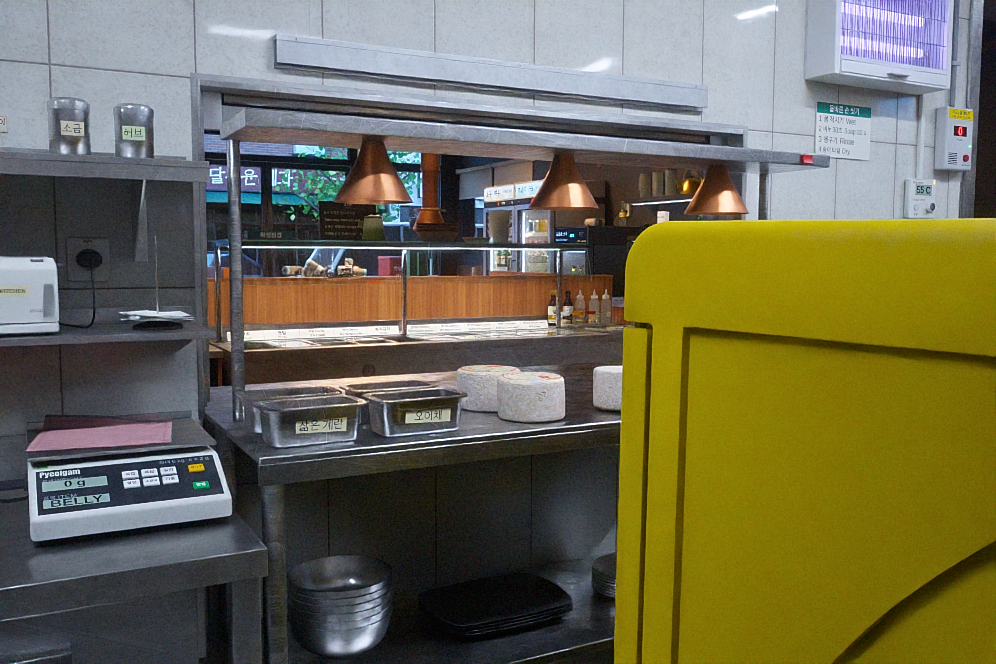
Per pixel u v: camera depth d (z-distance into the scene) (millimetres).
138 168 1448
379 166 1633
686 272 1109
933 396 911
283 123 1484
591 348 4577
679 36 2244
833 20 2359
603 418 1710
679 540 1150
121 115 1483
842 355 980
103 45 1626
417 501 1994
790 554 1040
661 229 1139
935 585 937
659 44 2216
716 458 1109
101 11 1621
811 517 1018
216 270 4049
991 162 4988
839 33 2361
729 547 1102
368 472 1452
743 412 1077
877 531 962
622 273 7666
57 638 1125
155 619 1180
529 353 4404
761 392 1057
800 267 995
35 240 1597
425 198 5903
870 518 967
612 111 2165
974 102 2792
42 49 1581
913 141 2689
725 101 2330
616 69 2161
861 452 970
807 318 992
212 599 1794
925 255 894
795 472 1030
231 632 1248
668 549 1152
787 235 1006
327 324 4597
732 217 2411
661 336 1142
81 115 1443
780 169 2146
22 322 1395
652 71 2212
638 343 1171
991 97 4975
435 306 4901
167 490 1324
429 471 2002
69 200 1618
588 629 1780
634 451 1185
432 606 1816
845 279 957
